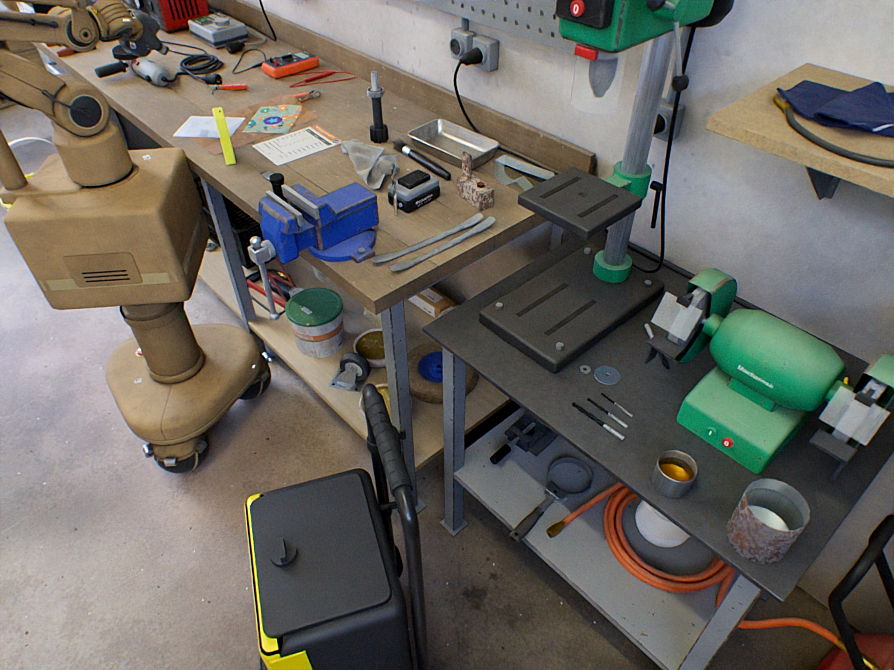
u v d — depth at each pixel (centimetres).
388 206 155.9
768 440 108.2
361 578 112.8
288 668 109.1
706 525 103.5
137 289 165.0
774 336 105.3
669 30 102.0
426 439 191.7
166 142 183.1
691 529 103.0
